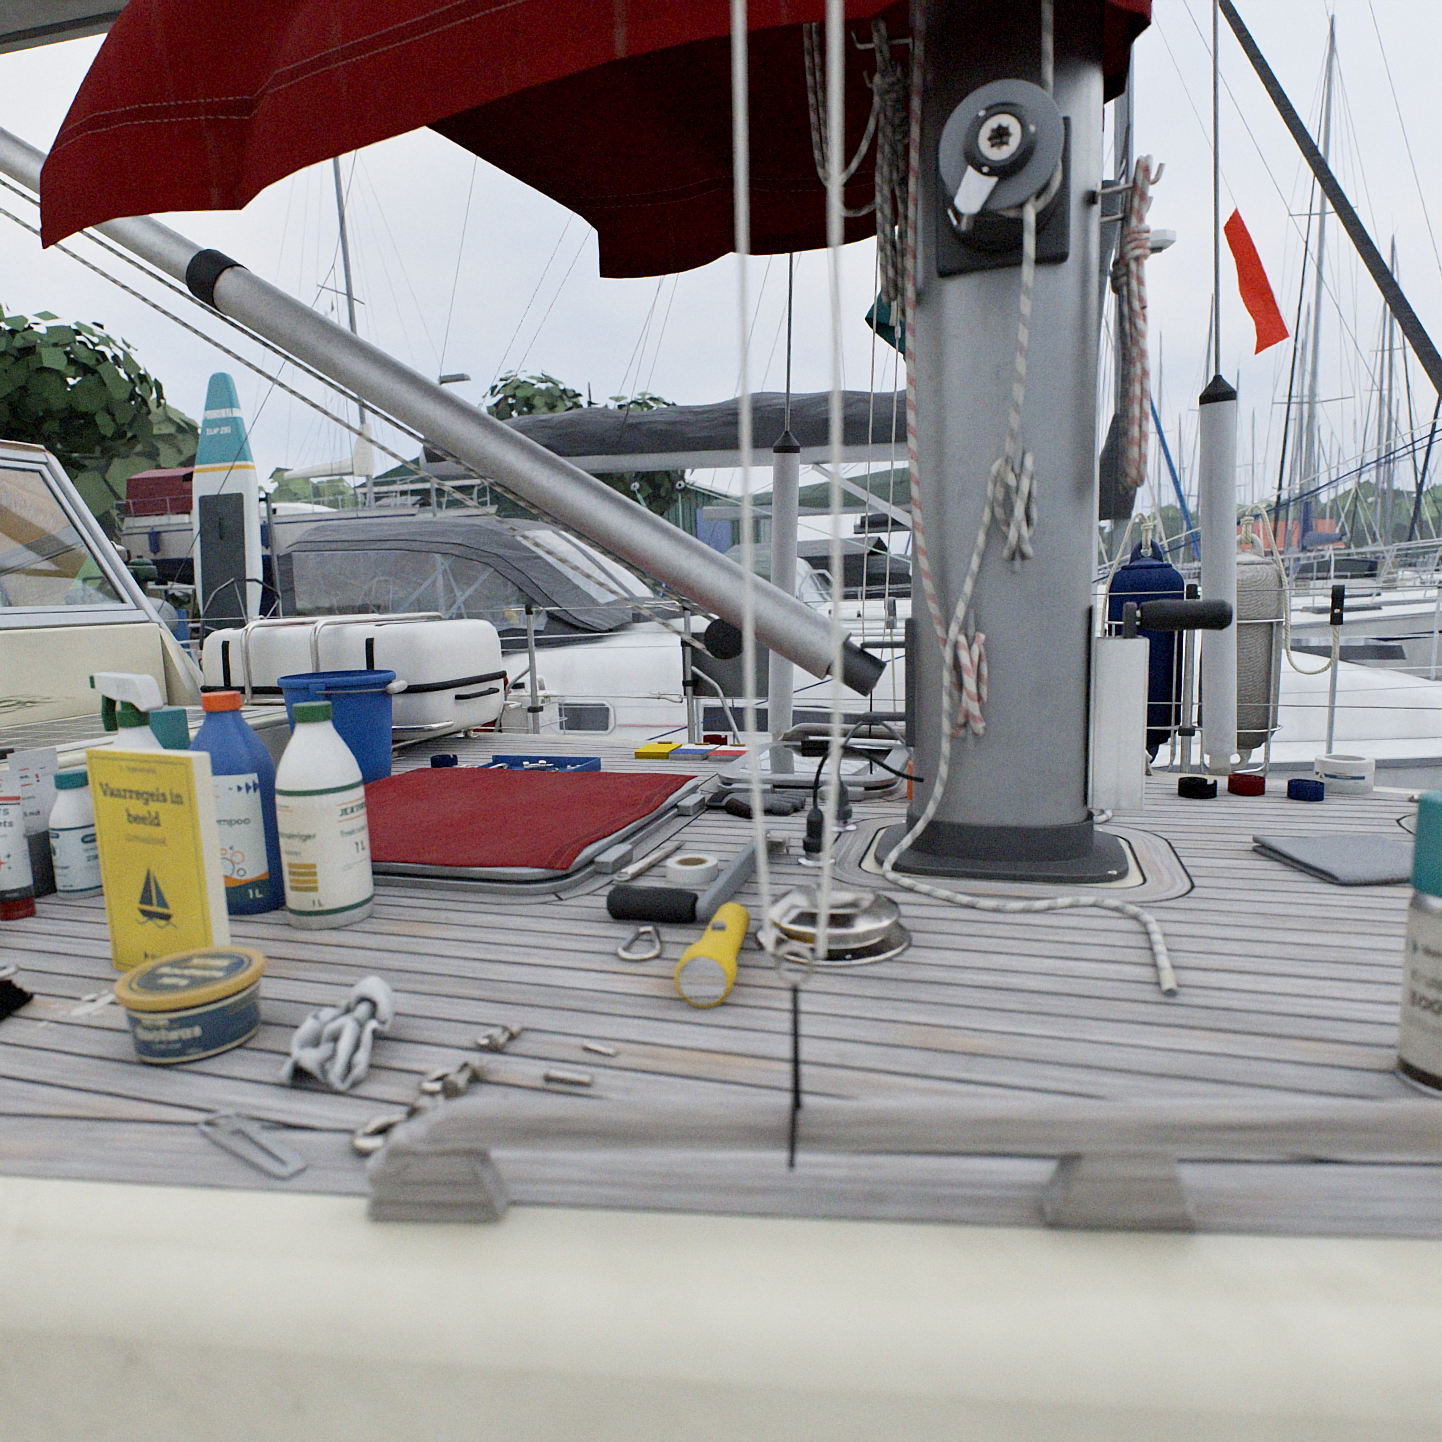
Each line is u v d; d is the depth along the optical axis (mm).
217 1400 475
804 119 1409
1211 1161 550
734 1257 486
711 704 5076
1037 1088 636
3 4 1391
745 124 1419
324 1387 468
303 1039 698
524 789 1529
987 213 922
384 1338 467
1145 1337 434
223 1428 474
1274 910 953
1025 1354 434
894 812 1416
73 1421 485
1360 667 4728
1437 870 594
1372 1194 516
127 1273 498
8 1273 504
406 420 1319
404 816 1366
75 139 1172
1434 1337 426
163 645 2114
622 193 1439
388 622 2194
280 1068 699
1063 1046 691
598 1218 520
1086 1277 464
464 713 2113
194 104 1130
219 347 1411
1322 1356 423
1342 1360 422
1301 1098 613
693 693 3098
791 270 1761
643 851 1250
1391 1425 413
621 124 1440
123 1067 708
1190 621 1072
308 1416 468
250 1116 634
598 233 1420
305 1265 493
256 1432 471
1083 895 1018
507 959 894
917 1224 507
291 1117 631
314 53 1046
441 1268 487
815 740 1822
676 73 1433
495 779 1619
